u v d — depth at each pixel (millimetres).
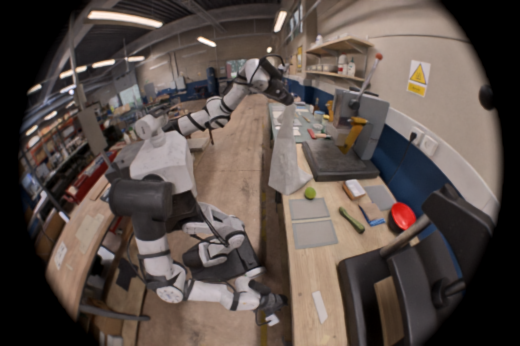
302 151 1041
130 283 642
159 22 1093
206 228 628
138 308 480
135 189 226
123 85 6733
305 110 1952
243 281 394
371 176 747
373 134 709
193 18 3859
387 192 652
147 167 317
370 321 160
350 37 617
